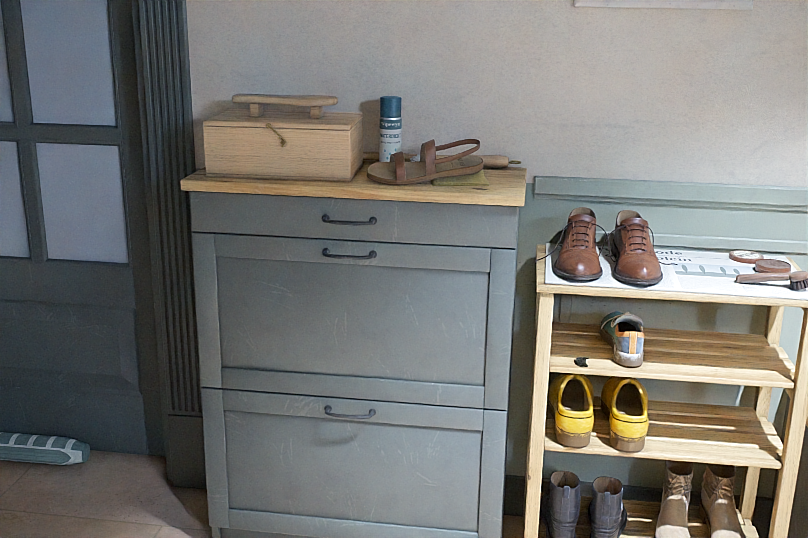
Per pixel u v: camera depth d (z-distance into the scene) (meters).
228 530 2.415
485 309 2.092
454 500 2.254
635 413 2.232
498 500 2.229
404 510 2.284
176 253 2.464
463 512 2.261
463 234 2.040
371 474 2.267
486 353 2.119
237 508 2.355
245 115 2.164
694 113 2.178
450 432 2.200
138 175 2.553
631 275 1.974
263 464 2.304
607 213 2.281
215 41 2.296
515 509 2.550
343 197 2.040
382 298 2.122
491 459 2.199
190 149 2.365
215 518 2.367
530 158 2.268
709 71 2.145
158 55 2.302
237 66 2.307
